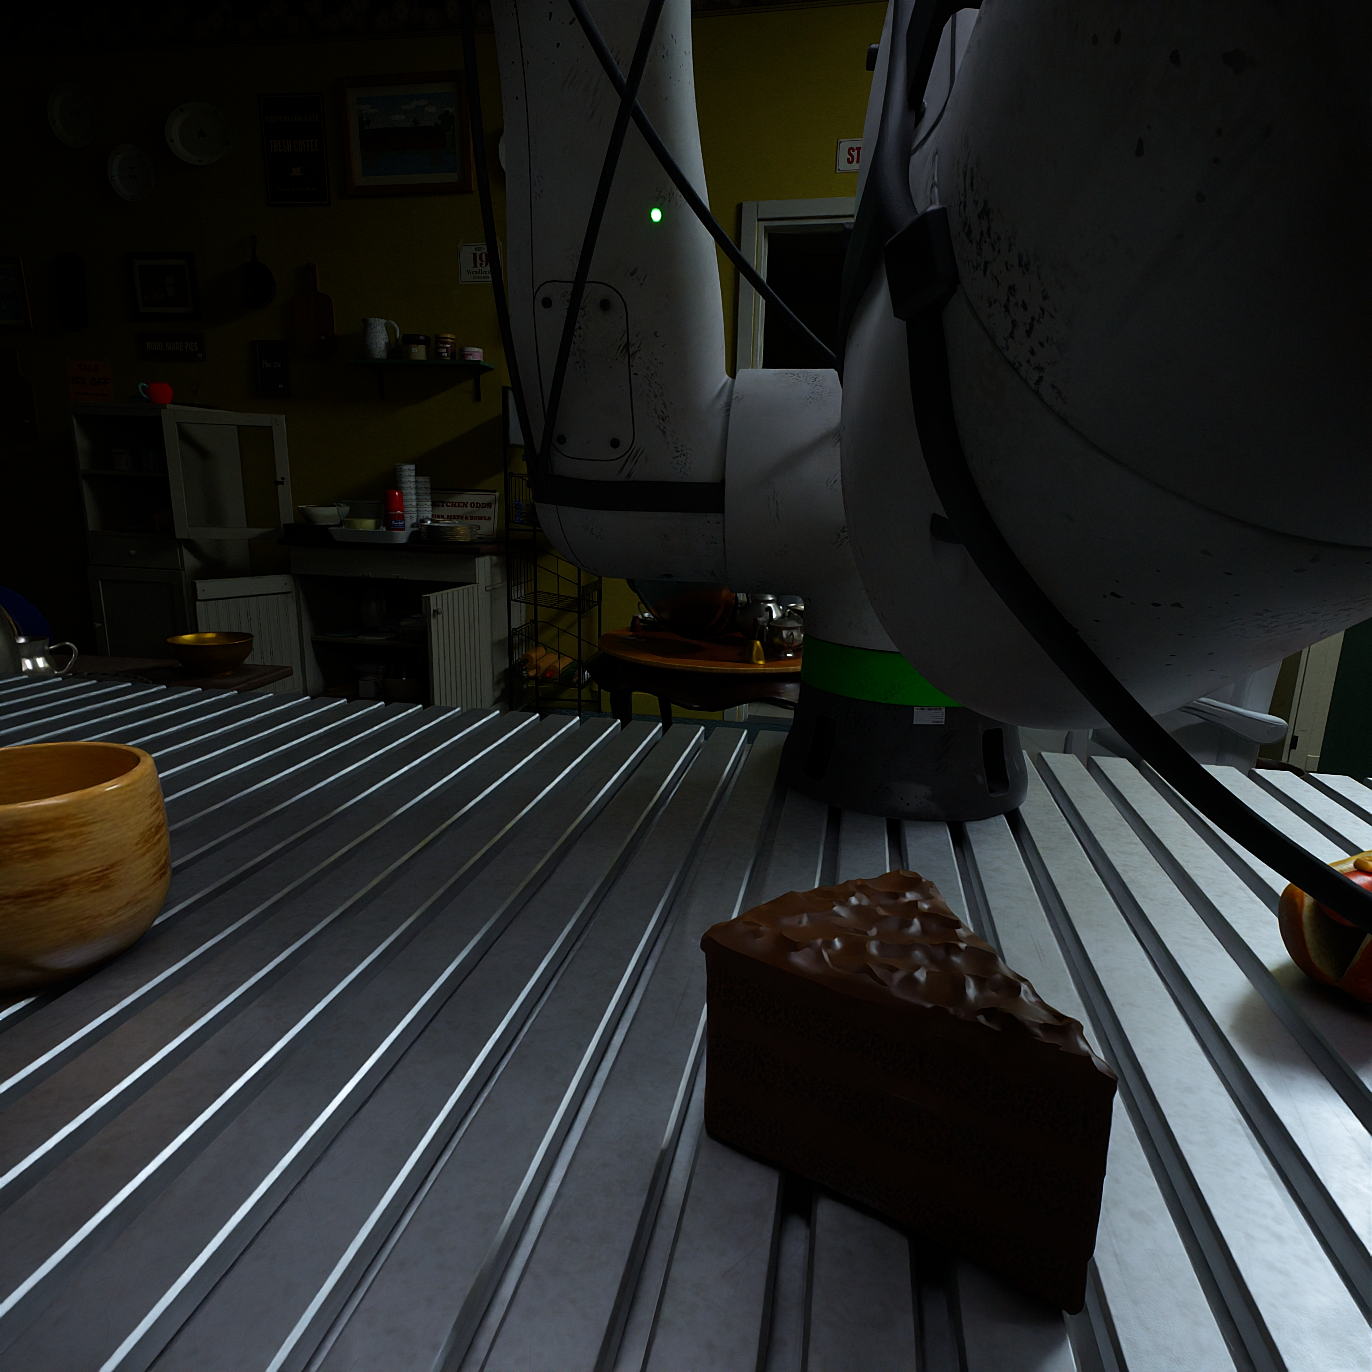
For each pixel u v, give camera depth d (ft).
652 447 1.644
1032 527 0.431
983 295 0.375
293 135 12.709
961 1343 0.676
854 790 1.715
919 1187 0.748
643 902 1.335
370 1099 0.915
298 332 13.234
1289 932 1.153
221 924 1.250
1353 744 7.278
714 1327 0.679
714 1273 0.723
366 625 13.561
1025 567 0.458
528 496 13.151
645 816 1.688
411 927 1.273
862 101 11.179
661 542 1.733
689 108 1.464
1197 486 0.353
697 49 11.433
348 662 13.640
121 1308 0.691
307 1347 0.685
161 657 13.336
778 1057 0.803
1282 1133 0.909
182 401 13.961
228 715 2.290
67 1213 0.775
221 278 13.395
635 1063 0.972
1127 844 1.604
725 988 0.823
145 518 14.124
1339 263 0.247
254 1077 0.955
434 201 12.510
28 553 15.140
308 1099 0.910
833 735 1.800
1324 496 0.333
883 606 0.604
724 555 1.735
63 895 1.055
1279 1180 0.843
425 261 12.715
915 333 0.413
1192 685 0.531
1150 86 0.270
